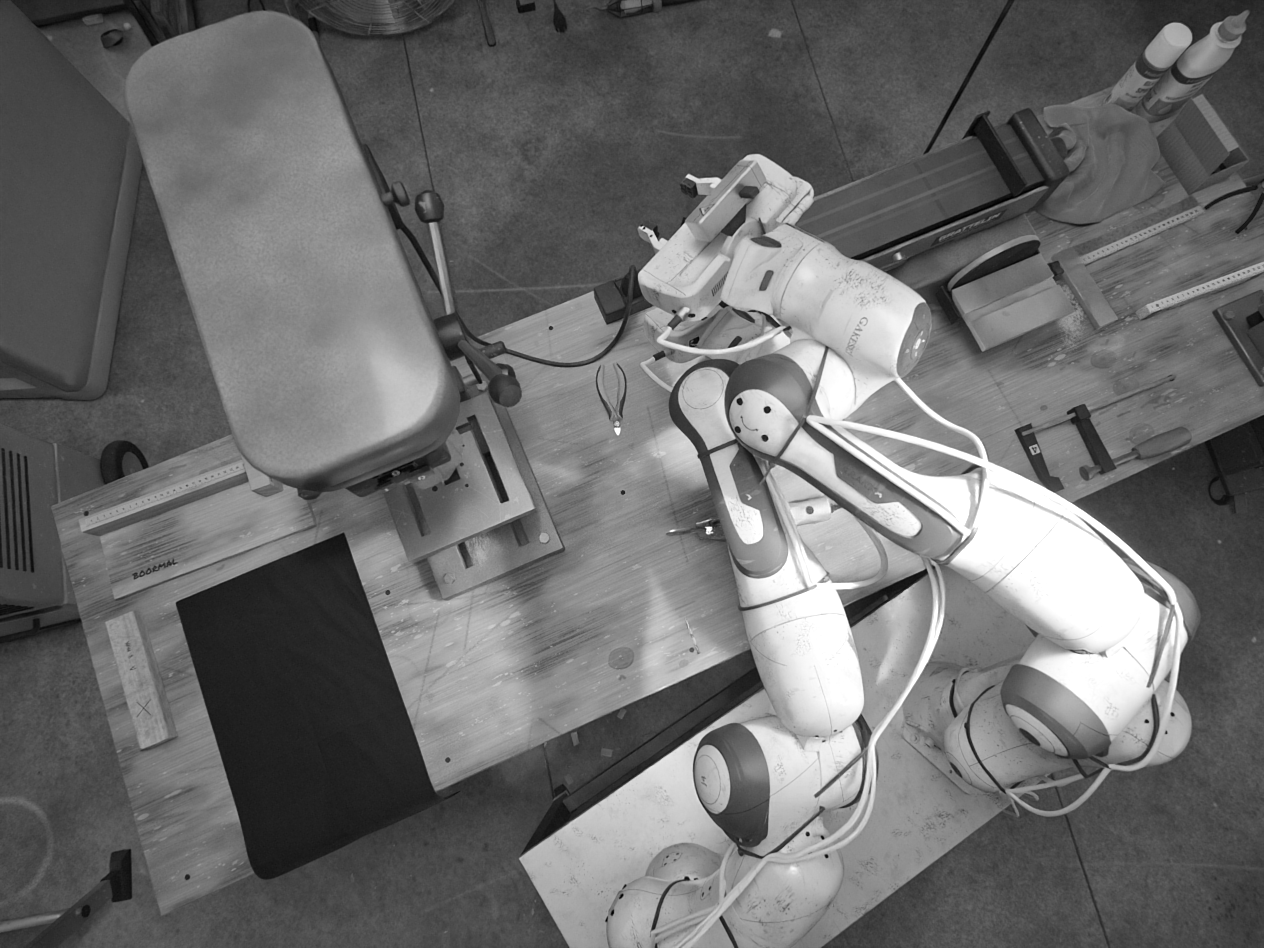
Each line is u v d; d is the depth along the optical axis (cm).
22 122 195.0
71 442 222.0
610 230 238.8
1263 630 212.8
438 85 250.1
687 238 86.6
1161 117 149.6
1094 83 252.5
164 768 122.6
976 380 138.7
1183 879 198.2
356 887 196.2
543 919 194.9
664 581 130.0
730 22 256.6
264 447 64.6
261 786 122.0
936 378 138.7
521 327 140.2
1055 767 100.4
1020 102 250.6
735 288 78.6
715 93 250.3
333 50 252.8
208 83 72.6
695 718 186.5
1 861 196.7
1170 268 144.0
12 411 223.9
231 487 131.5
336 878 196.6
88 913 180.6
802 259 79.6
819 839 87.1
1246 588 215.4
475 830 199.5
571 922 134.4
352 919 194.5
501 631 127.9
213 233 69.1
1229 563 217.0
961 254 127.8
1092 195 143.9
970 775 106.7
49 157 203.7
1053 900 196.9
